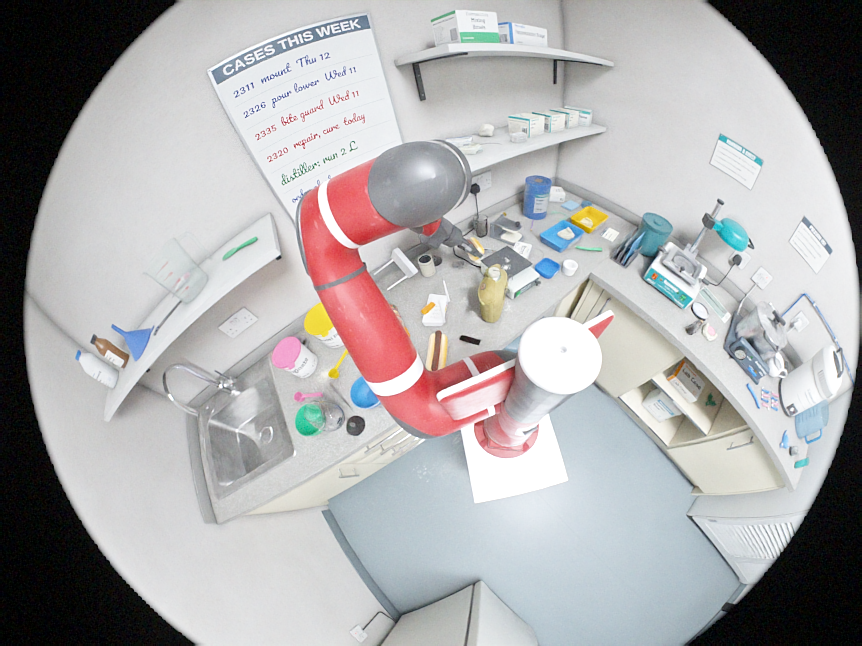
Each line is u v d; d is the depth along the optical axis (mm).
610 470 1121
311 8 241
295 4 207
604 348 1125
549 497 1121
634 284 827
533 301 863
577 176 1156
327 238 268
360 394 736
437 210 260
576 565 826
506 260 886
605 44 487
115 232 281
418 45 468
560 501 1092
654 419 1089
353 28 342
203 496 533
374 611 682
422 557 1014
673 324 696
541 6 432
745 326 517
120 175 215
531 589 792
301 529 888
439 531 1105
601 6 323
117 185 222
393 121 625
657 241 806
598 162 990
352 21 323
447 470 1319
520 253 959
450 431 437
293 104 433
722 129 365
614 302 915
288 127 471
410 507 1211
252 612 260
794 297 349
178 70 161
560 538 958
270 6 175
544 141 690
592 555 839
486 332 822
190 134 313
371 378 370
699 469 746
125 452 309
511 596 786
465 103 702
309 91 430
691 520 725
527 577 849
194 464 601
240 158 452
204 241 519
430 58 449
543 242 1023
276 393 801
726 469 560
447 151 237
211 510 518
